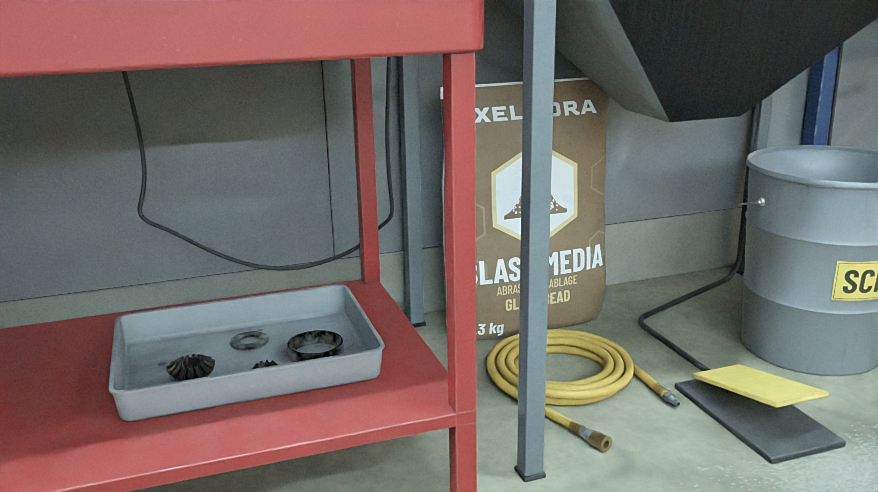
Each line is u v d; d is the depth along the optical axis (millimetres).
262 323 1328
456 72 917
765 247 1459
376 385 1132
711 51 1239
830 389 1416
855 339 1432
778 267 1443
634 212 1856
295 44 841
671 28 1176
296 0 828
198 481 1196
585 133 1572
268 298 1325
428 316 1746
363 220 1458
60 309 1510
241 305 1313
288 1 826
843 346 1436
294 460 1242
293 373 1098
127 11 781
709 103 1335
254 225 1581
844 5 1244
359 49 864
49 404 1100
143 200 1405
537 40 979
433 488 1169
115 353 1131
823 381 1444
